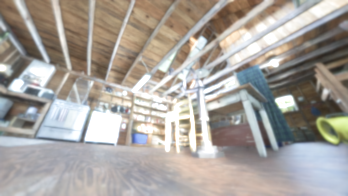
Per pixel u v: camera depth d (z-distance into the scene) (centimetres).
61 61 292.2
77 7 166.2
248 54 263.0
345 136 107.3
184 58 514.5
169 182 35.3
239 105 137.1
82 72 332.3
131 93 430.1
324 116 279.7
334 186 23.7
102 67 320.4
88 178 33.0
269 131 129.8
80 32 210.5
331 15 150.9
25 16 162.8
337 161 47.8
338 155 62.5
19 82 191.7
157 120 400.1
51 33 208.4
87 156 74.5
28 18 169.9
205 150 105.2
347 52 211.0
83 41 231.9
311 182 27.5
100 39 228.9
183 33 217.1
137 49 258.4
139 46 249.9
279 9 222.2
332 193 20.7
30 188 21.5
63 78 291.7
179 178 39.8
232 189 28.1
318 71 206.5
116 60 293.0
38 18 177.9
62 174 33.2
